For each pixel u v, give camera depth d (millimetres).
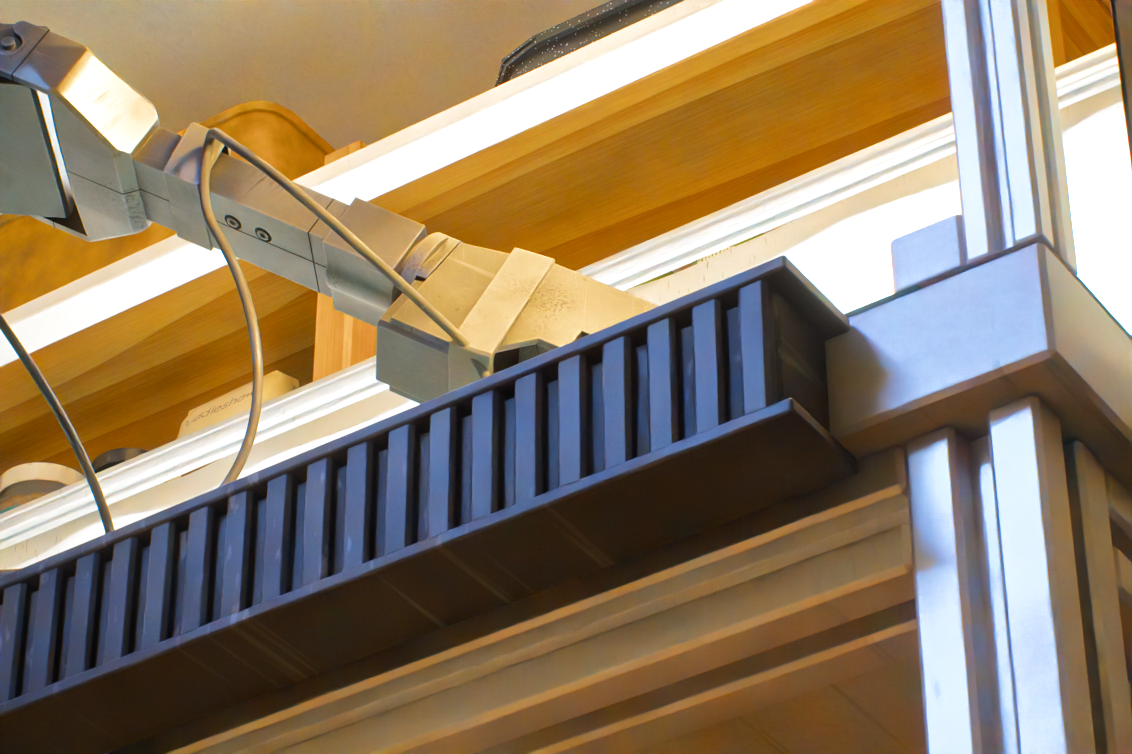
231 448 2602
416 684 831
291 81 3176
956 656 729
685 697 798
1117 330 785
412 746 813
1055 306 754
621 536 777
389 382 1349
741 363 755
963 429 766
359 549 797
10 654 854
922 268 780
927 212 2330
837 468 755
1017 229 767
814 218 2392
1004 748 719
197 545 832
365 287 1369
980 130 791
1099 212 2232
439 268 1353
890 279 2316
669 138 2685
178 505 843
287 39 3128
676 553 793
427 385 1339
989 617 739
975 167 785
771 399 744
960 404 758
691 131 2678
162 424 3002
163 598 830
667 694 802
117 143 1391
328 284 1381
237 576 818
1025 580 728
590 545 780
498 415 794
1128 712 734
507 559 784
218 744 855
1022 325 752
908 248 786
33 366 1455
